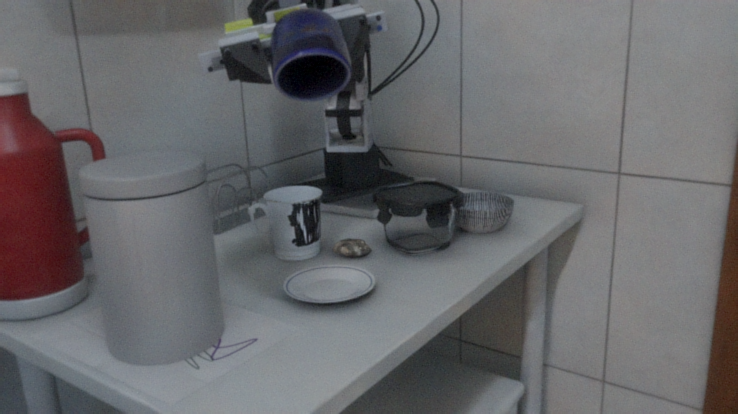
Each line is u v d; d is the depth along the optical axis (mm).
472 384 1151
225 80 1155
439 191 953
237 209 1157
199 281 670
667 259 1101
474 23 1194
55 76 907
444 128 1288
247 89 1199
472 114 1244
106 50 963
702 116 1013
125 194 612
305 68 654
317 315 763
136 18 996
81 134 795
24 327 761
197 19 1088
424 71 1281
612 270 1164
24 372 852
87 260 964
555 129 1156
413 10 1261
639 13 1028
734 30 959
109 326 671
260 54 659
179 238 642
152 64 1030
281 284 853
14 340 740
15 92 738
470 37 1206
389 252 950
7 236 746
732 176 1010
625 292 1158
